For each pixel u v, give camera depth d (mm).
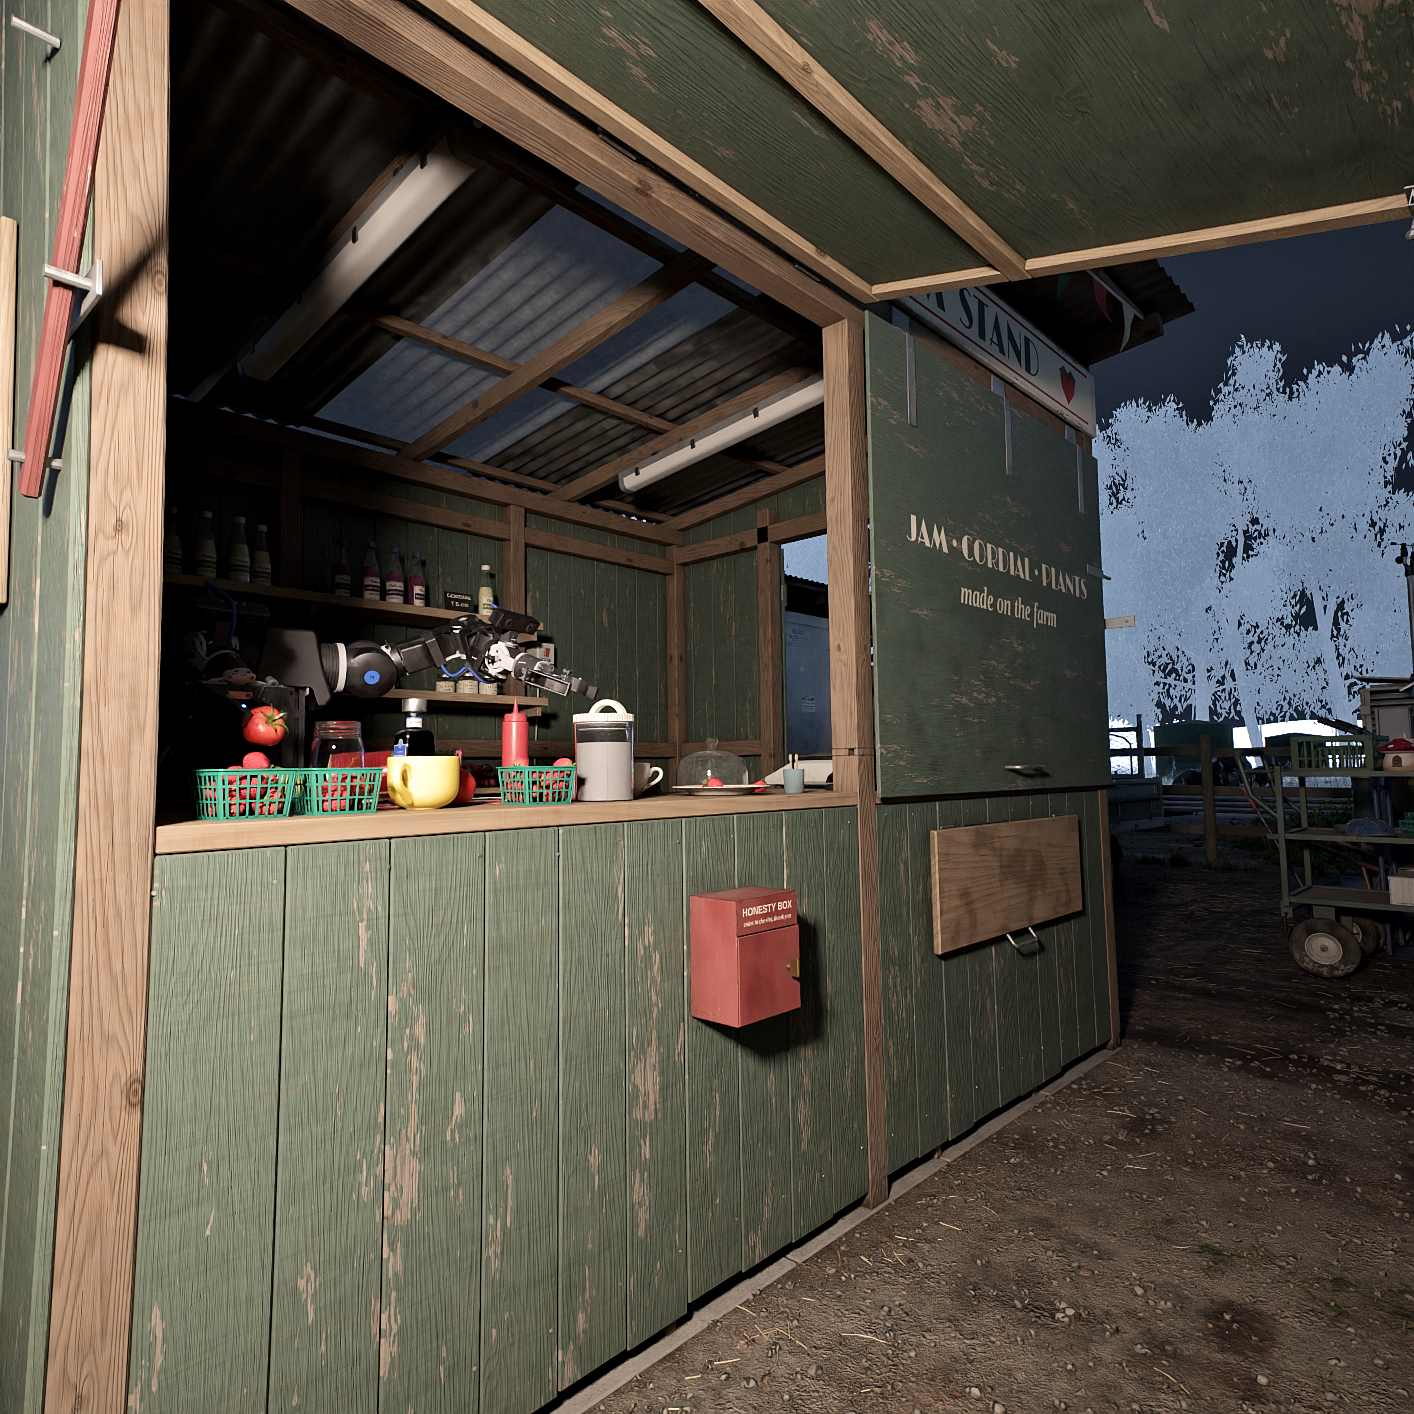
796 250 1822
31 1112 953
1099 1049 3020
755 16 1160
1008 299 2943
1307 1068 2852
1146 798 6898
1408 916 5561
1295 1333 1543
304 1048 1099
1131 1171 2131
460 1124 1246
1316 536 40895
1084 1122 2408
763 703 4100
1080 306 3053
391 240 2132
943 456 2335
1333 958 4016
